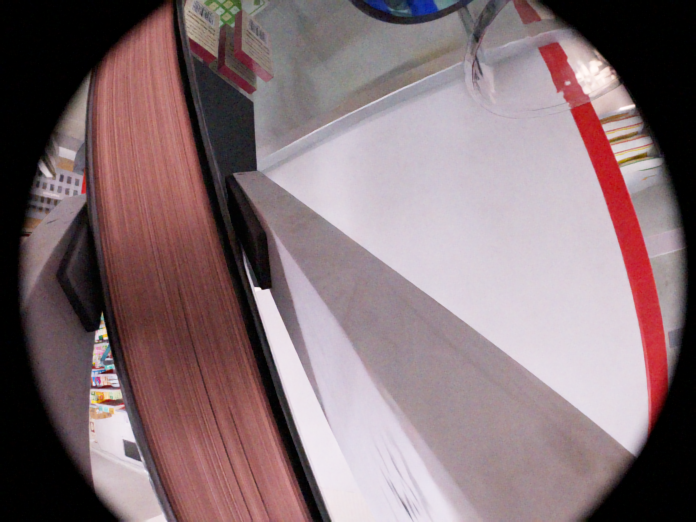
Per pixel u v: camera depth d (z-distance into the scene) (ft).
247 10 1.388
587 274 0.839
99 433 16.602
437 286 1.056
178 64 0.187
